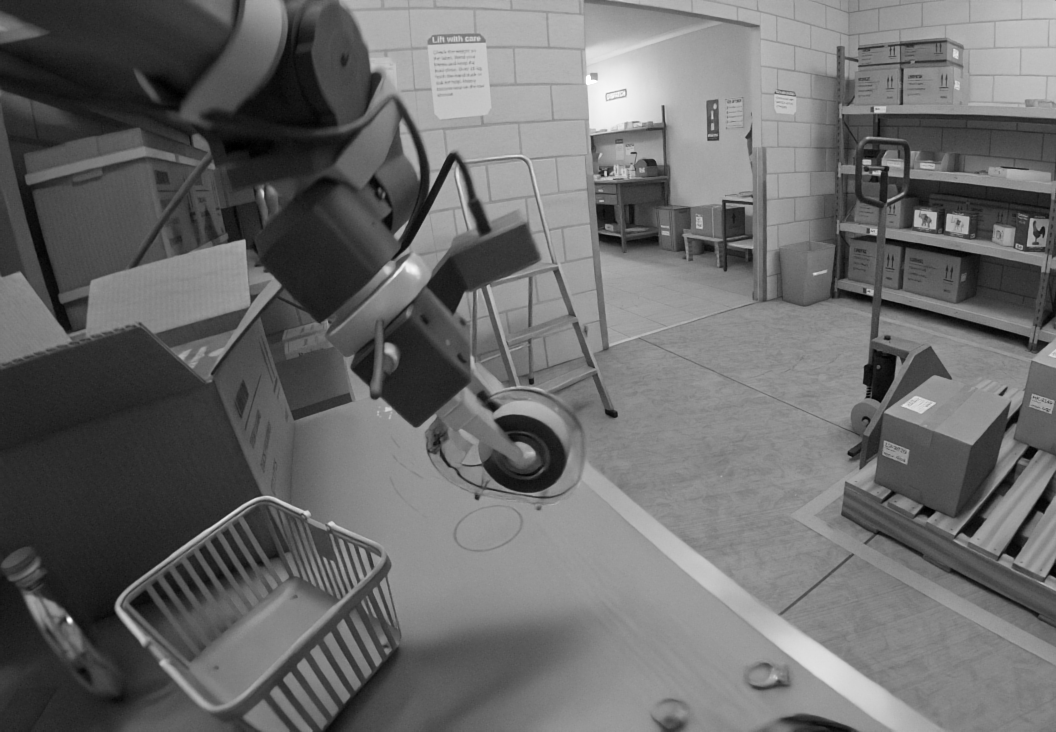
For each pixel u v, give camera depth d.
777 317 3.778
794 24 3.521
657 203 6.639
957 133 3.575
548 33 2.406
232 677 0.242
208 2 0.102
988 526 1.439
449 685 0.273
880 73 3.376
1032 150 3.200
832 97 4.029
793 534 1.684
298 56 0.151
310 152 0.175
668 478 1.996
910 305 3.710
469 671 0.285
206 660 0.245
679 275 5.032
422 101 2.109
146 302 0.436
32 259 0.387
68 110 0.520
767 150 3.711
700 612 0.340
